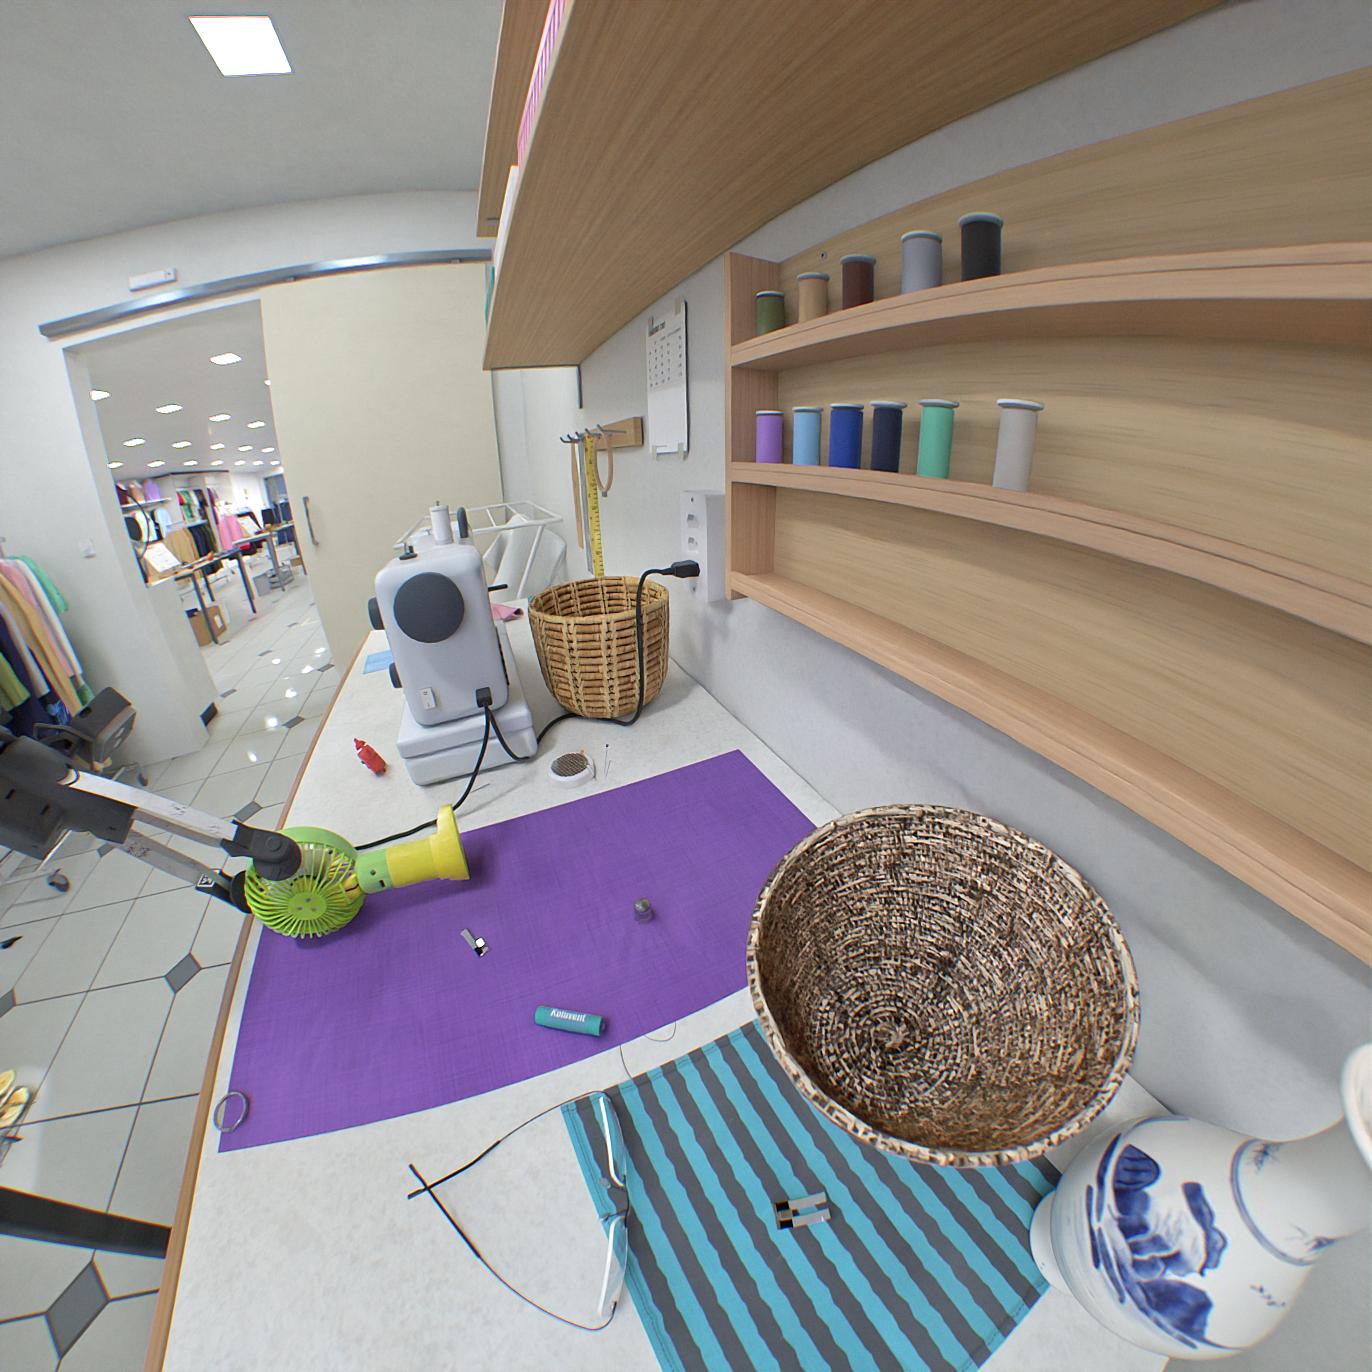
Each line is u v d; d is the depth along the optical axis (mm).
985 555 268
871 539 356
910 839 306
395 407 1667
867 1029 274
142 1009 643
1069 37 84
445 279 1507
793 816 481
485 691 498
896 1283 130
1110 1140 121
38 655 929
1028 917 256
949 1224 153
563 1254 149
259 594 4892
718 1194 184
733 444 410
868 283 250
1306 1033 108
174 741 1650
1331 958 104
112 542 1197
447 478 1920
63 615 1138
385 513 1842
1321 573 85
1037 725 211
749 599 565
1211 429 131
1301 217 65
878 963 318
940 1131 180
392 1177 169
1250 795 144
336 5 388
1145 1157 99
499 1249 146
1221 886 161
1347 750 102
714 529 543
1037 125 132
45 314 678
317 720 2056
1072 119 117
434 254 1425
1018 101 132
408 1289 117
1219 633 151
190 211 819
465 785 525
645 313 625
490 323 591
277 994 258
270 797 1497
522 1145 204
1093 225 136
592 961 331
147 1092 488
